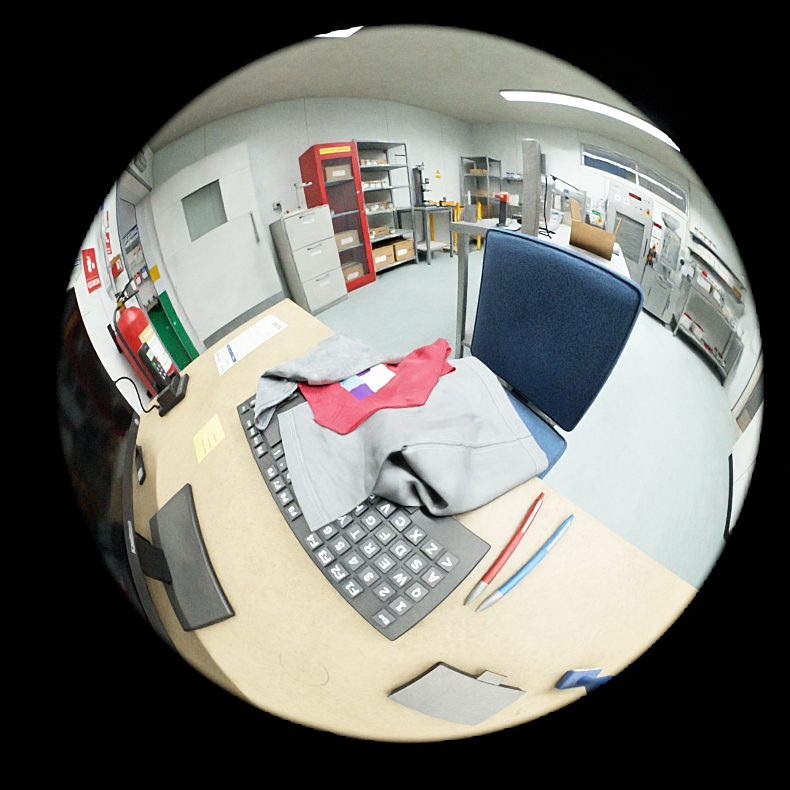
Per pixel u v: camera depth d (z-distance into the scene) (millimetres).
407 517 188
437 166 2486
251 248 1547
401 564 157
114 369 256
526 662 64
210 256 1270
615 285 277
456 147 2393
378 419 246
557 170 1903
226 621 84
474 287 2241
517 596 129
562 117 850
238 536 177
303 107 847
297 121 974
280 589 141
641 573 82
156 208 499
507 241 448
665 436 793
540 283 428
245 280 1677
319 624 118
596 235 496
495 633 104
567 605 103
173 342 1428
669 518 443
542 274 413
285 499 195
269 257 1737
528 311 494
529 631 95
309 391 309
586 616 82
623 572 99
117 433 113
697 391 898
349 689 53
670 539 349
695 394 889
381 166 1744
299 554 173
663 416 894
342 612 131
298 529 176
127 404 164
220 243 1280
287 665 64
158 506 172
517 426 272
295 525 179
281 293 2041
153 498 179
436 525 184
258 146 953
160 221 629
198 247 1124
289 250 1569
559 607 105
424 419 261
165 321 1262
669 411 900
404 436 199
